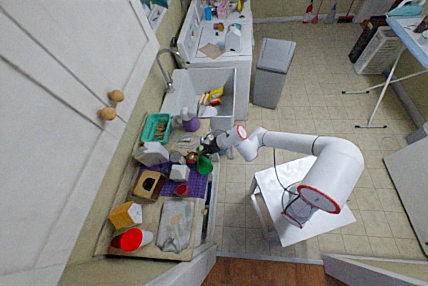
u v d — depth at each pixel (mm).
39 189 285
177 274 580
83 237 687
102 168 406
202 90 1678
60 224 313
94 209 737
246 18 1744
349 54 2646
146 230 827
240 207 1681
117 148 868
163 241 790
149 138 1065
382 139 1920
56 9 306
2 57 235
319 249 1458
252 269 1427
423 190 1374
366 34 2278
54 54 297
